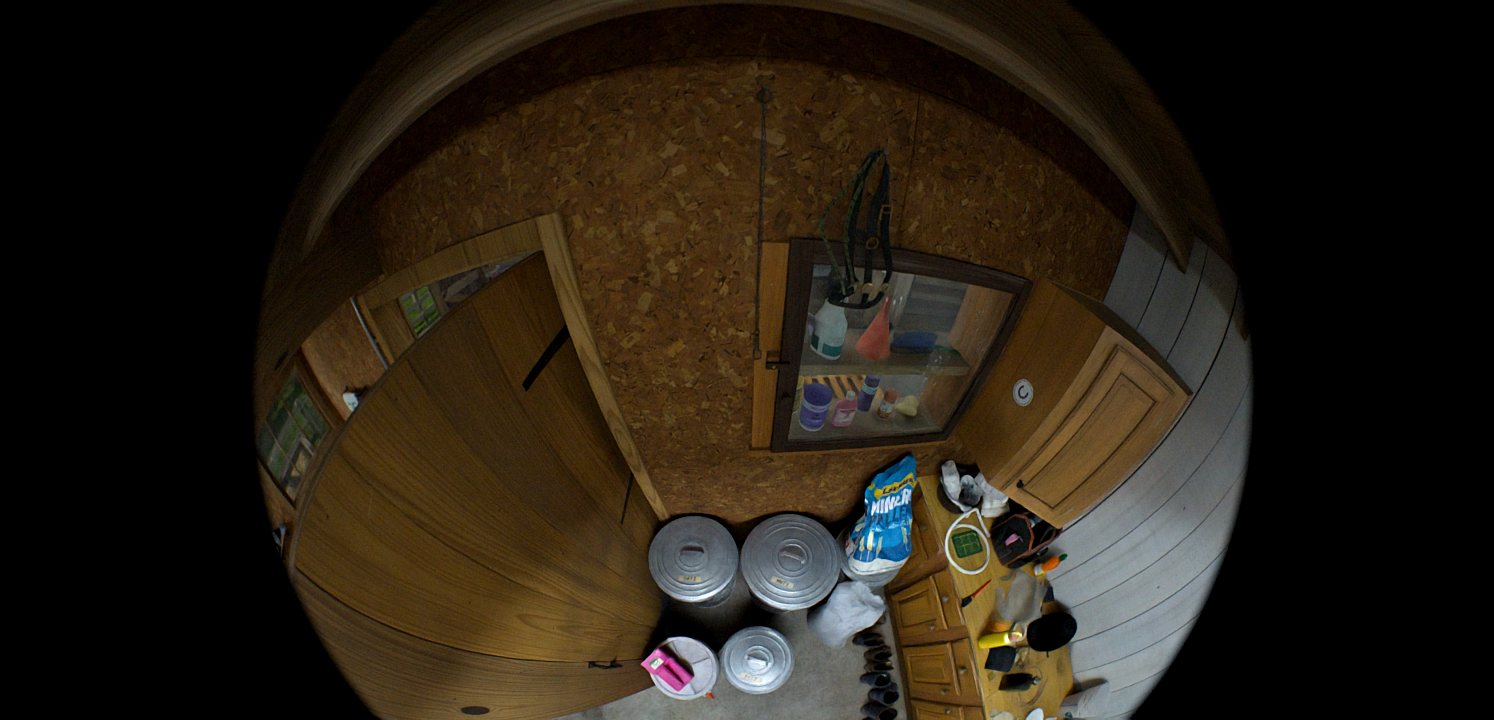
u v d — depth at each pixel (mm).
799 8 250
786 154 485
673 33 284
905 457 1173
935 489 1344
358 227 270
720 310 732
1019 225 540
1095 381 478
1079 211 456
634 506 1241
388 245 405
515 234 514
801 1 126
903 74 337
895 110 400
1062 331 576
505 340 485
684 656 1056
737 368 862
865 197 544
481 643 259
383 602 106
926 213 558
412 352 251
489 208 465
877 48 303
